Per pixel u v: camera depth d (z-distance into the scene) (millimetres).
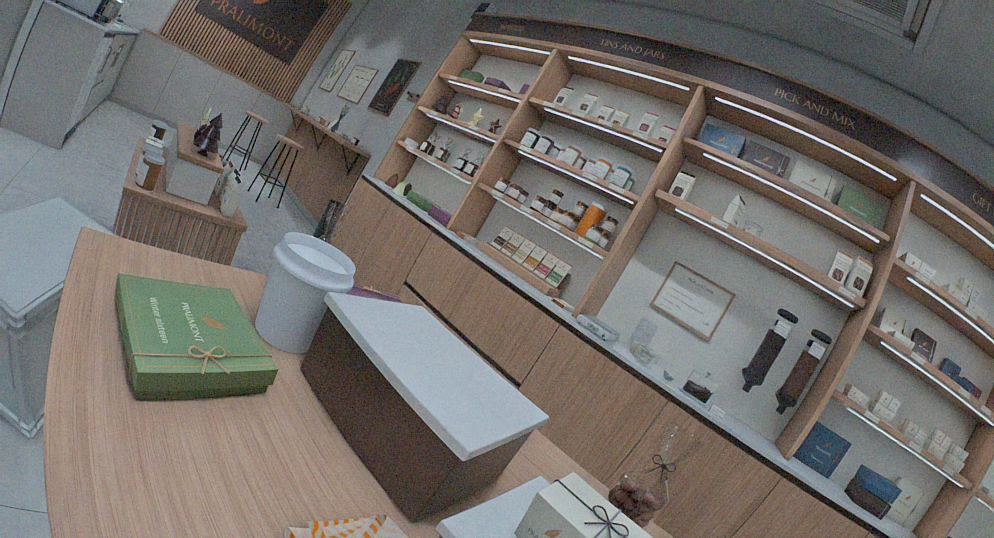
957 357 917
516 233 2338
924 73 1067
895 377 1121
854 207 1352
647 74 1952
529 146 2284
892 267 1122
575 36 2228
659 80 1920
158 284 324
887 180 1215
